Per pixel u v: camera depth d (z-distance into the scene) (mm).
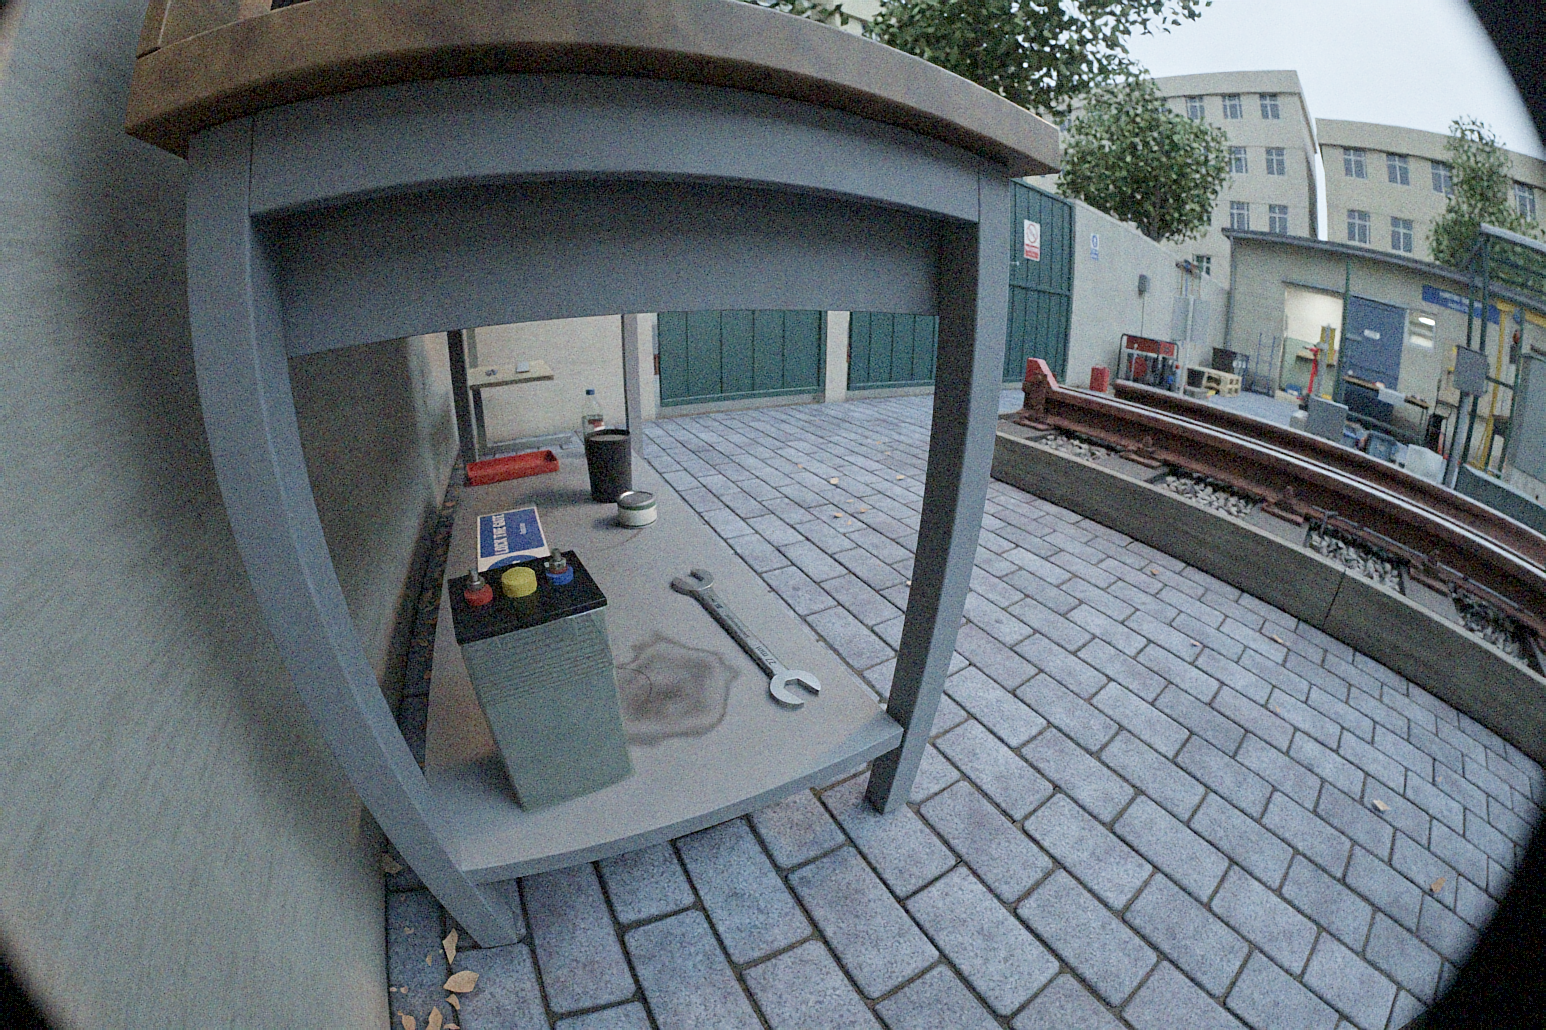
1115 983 281
